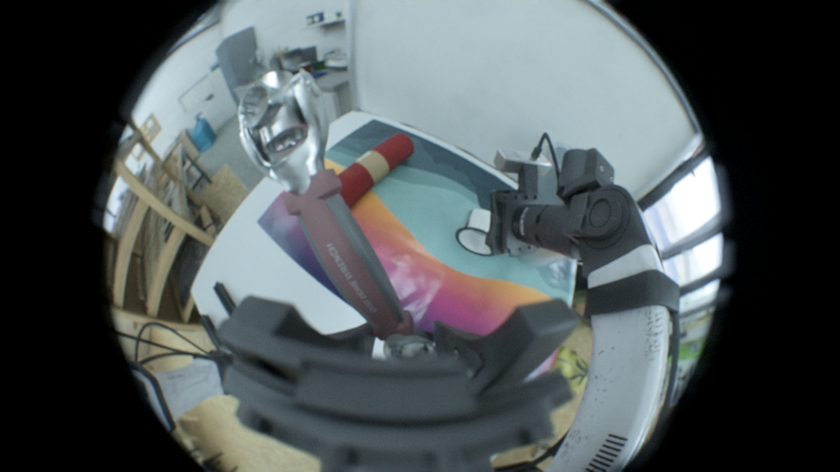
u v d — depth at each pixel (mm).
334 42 778
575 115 257
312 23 490
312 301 351
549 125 338
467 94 402
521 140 437
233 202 1283
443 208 480
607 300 55
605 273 64
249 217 401
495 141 493
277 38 662
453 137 568
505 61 256
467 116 470
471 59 296
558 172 164
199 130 1152
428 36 275
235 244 363
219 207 1234
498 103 380
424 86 444
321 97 63
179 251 444
